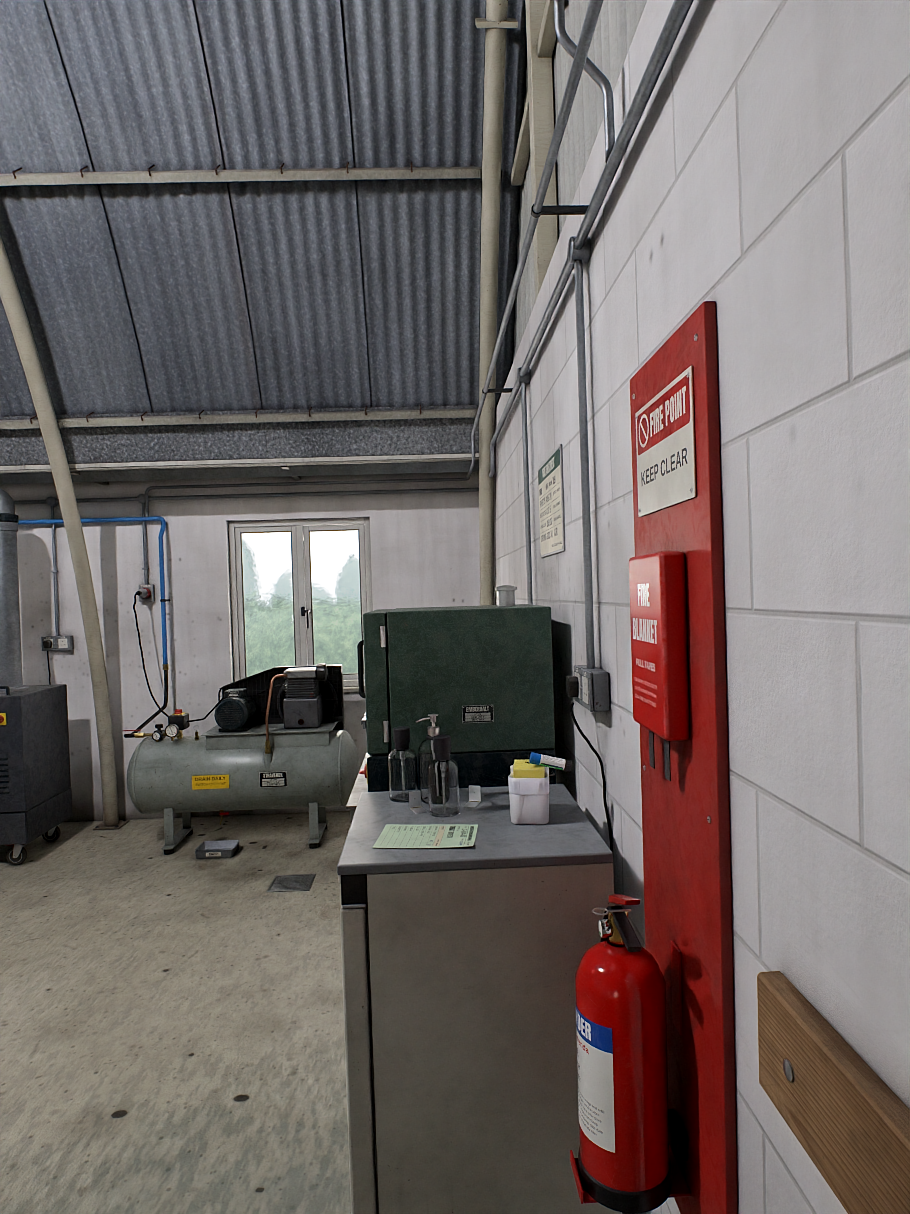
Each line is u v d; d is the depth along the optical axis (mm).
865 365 666
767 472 866
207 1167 1753
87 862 3877
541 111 2579
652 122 1234
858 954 707
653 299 1263
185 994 2540
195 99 3205
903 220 606
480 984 1430
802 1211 831
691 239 1078
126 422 3971
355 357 3930
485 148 3266
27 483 4218
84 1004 2492
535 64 2576
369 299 3789
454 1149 1432
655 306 1254
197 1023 2362
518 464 3134
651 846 1321
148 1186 1699
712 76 980
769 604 872
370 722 2054
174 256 3629
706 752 1041
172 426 4046
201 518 4622
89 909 3275
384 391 4039
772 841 883
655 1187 1131
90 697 4609
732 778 996
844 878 728
